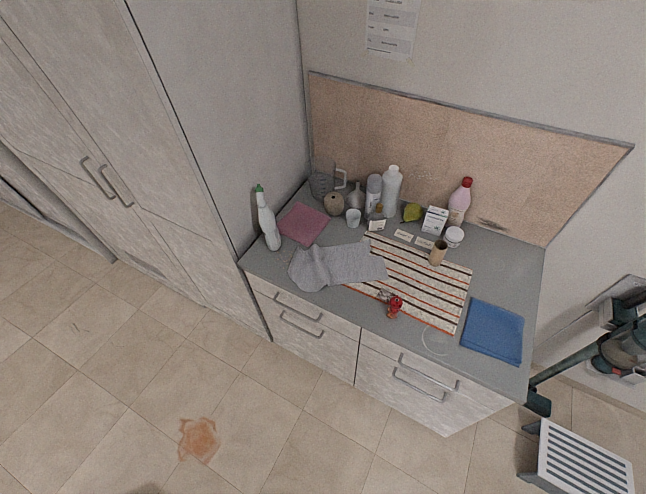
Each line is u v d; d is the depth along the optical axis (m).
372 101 1.049
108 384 1.705
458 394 1.031
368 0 0.859
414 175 1.179
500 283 1.041
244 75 0.866
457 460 1.473
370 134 1.144
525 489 1.410
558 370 1.364
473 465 1.461
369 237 1.165
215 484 1.432
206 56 0.738
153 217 1.228
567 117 0.831
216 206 0.953
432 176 1.143
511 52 0.791
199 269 1.434
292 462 1.476
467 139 0.985
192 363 1.766
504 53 0.799
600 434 1.537
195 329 1.891
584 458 1.297
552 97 0.816
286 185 1.289
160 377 1.722
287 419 1.587
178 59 0.679
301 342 1.478
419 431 1.546
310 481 1.432
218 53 0.765
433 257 1.048
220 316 1.942
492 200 1.094
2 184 2.070
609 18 0.678
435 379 0.958
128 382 1.709
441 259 1.050
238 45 0.811
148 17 0.598
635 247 0.990
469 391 0.973
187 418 1.597
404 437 1.532
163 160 0.865
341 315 0.990
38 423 1.603
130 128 0.827
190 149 0.798
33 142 1.279
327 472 1.451
